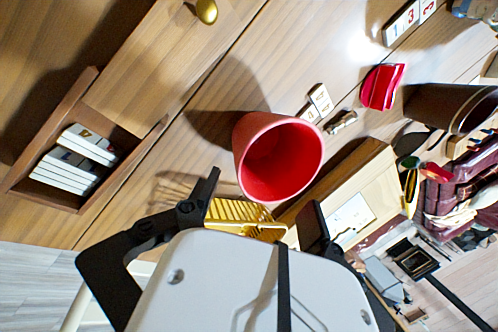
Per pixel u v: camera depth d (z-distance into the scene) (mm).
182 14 129
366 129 325
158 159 227
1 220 207
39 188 176
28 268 1092
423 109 294
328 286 75
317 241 121
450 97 263
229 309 56
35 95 155
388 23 222
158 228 87
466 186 1452
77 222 241
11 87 148
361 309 74
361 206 407
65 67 151
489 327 2756
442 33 257
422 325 3362
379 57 246
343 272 84
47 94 157
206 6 117
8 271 1057
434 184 1621
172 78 150
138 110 156
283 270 71
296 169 227
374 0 201
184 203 100
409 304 3681
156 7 123
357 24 210
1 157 173
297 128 196
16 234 223
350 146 338
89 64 155
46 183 184
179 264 61
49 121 139
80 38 144
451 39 269
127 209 256
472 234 2658
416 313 3562
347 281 81
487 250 3360
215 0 131
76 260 68
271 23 181
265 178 239
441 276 3578
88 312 402
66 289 1312
